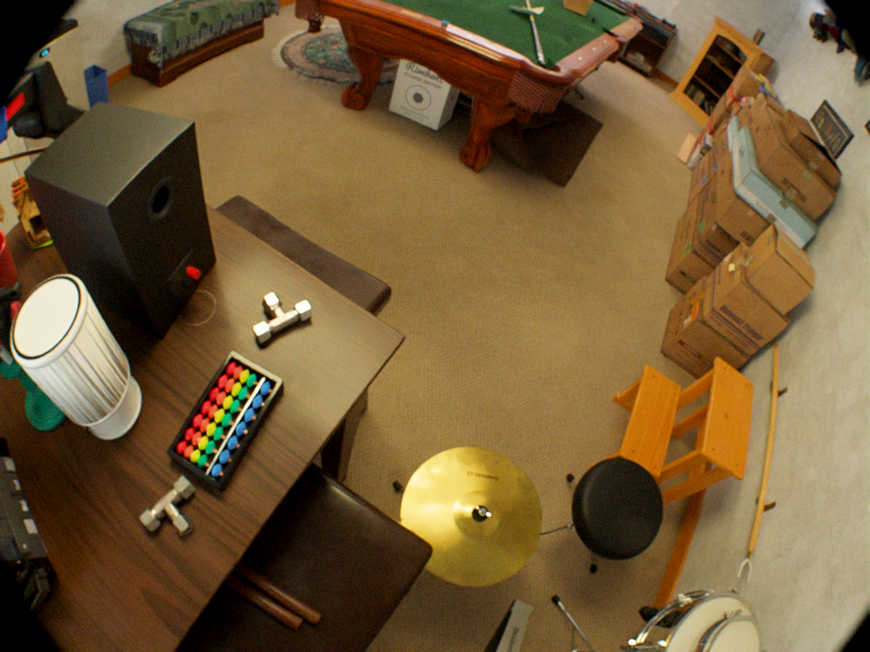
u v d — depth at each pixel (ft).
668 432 4.862
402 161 7.264
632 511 3.594
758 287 4.926
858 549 2.117
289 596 1.880
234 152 6.532
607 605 4.414
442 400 5.291
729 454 3.972
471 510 3.139
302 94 7.752
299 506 2.182
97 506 1.399
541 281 6.624
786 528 3.250
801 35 8.016
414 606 4.024
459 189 7.222
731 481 4.734
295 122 7.237
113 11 5.487
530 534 3.222
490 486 3.323
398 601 2.105
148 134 1.345
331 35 9.419
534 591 4.365
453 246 6.538
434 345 5.634
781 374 4.842
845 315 3.862
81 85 4.857
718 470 4.089
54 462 1.401
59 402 1.186
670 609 2.643
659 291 7.266
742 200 5.522
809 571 2.562
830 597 2.101
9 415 1.387
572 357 6.069
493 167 7.771
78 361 1.144
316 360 2.045
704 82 12.005
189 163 1.542
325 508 2.208
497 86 5.893
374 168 7.016
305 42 8.987
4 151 3.459
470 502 3.185
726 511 4.458
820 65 6.376
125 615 1.203
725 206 5.923
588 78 11.544
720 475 4.120
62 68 4.178
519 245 6.891
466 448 3.478
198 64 7.804
